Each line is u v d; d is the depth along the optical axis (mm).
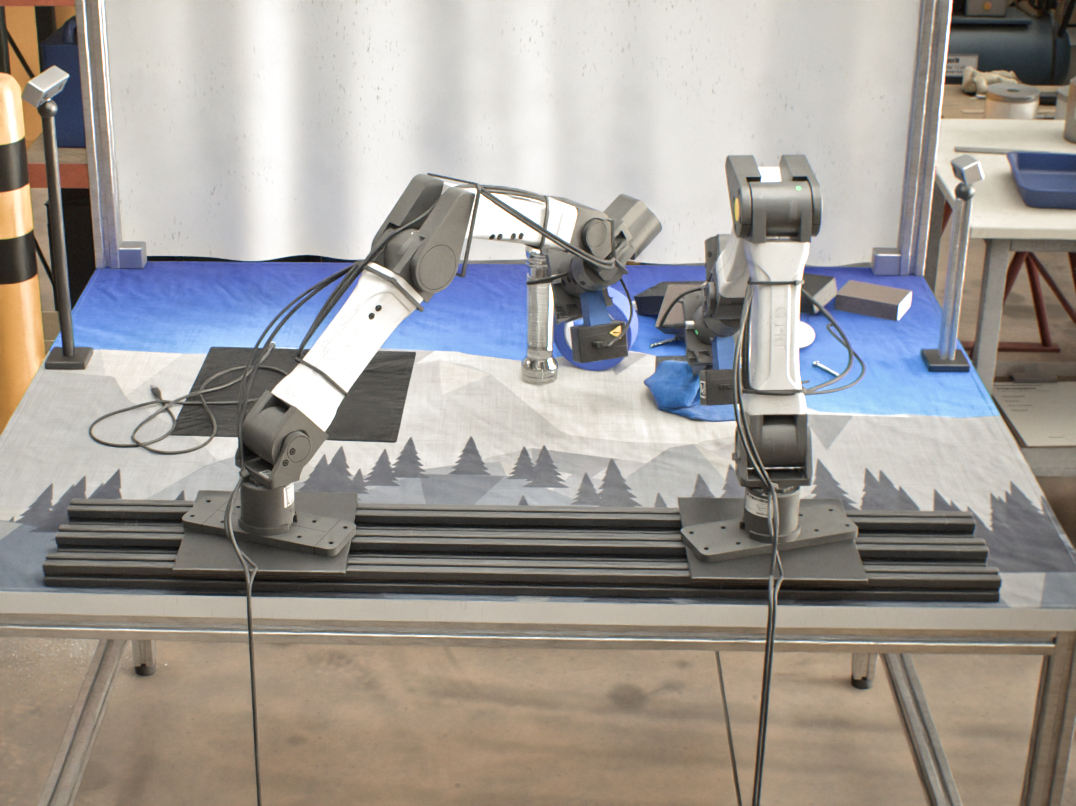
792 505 2152
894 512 2259
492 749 3233
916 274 3067
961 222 2645
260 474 2176
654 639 2165
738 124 3045
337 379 2187
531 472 2438
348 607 2158
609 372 2728
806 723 3288
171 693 3403
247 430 2190
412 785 3141
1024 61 6308
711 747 3228
